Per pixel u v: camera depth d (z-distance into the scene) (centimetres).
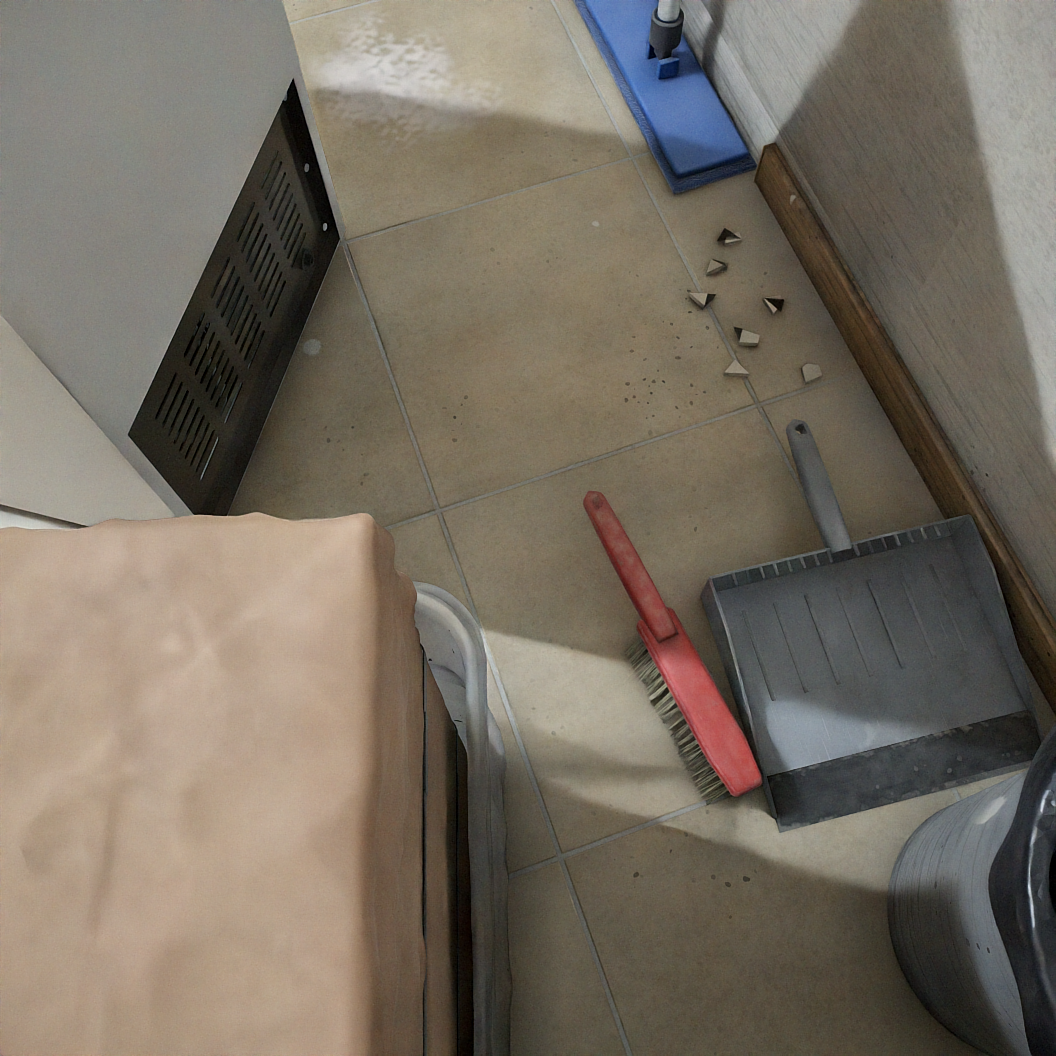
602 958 80.7
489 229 108.5
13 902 31.4
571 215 109.0
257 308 92.0
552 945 81.2
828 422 98.9
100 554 36.0
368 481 97.3
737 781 80.0
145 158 66.2
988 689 88.1
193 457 93.5
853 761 85.6
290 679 33.7
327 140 113.6
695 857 83.5
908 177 84.9
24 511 96.6
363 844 32.1
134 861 32.0
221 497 93.6
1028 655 88.2
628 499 96.1
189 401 83.2
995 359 81.5
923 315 89.4
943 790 85.3
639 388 100.7
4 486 88.1
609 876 83.1
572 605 92.1
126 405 71.0
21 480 85.0
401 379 101.5
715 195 109.8
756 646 89.8
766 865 83.2
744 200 109.4
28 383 64.2
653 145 111.4
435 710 58.7
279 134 88.0
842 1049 78.0
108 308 66.0
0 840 32.1
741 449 97.9
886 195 88.9
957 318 84.7
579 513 95.6
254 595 35.4
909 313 91.5
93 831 32.3
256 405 96.9
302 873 31.5
